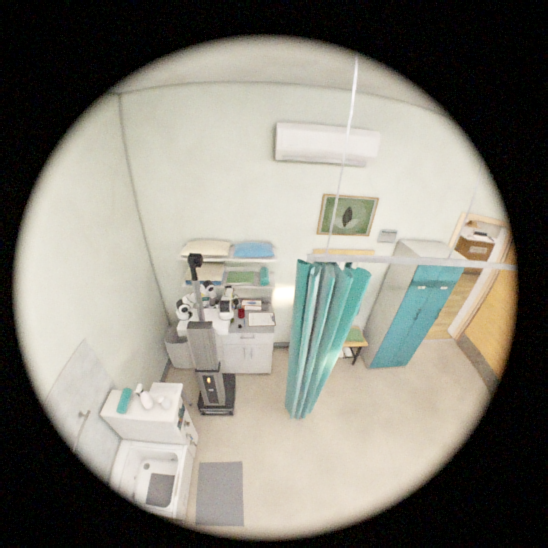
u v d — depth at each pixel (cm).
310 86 159.8
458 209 219.0
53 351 113.2
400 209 220.4
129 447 169.6
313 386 191.4
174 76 132.2
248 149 187.5
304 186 207.0
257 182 204.0
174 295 276.4
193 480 190.3
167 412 156.1
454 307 428.6
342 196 211.1
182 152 186.4
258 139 183.1
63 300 123.4
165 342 270.9
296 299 152.7
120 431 165.1
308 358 174.8
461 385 276.9
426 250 216.6
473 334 310.2
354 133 164.7
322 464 206.9
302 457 212.8
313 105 168.2
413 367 307.0
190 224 225.1
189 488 183.8
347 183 205.7
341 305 136.8
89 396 141.4
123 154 179.0
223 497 179.5
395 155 190.3
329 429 237.2
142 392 147.8
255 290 275.3
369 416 248.9
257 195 210.8
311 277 127.1
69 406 120.0
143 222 221.6
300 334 165.9
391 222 228.6
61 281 121.7
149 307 245.1
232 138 182.0
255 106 168.2
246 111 170.2
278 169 197.9
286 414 251.6
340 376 295.8
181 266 253.0
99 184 152.1
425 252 212.0
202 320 175.5
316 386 188.7
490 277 281.5
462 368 301.4
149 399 154.3
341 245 243.2
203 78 144.5
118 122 163.5
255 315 262.1
